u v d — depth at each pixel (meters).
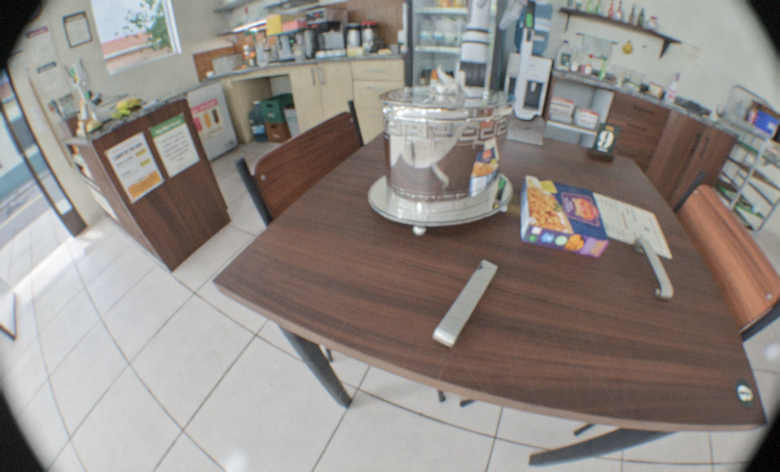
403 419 0.789
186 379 0.841
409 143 0.321
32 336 0.779
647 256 0.304
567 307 0.281
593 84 1.371
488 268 0.303
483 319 0.279
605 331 0.249
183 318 1.073
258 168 0.460
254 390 0.847
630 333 0.241
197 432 0.685
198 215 1.419
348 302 0.303
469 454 0.681
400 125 0.311
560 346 0.244
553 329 0.261
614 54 1.455
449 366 0.240
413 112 0.292
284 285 0.322
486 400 0.226
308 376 0.909
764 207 1.250
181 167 1.230
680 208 0.489
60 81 1.089
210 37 2.384
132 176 0.968
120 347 0.893
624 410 0.177
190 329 1.030
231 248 1.471
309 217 0.432
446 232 0.395
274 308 0.295
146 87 1.937
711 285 0.270
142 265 1.347
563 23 1.500
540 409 0.204
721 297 0.249
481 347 0.253
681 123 1.181
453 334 0.241
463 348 0.254
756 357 0.619
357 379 0.906
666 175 1.437
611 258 0.338
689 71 1.184
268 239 0.392
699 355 0.195
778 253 1.145
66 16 0.865
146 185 1.055
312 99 2.200
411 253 0.363
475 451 0.687
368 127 2.181
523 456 0.651
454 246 0.372
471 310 0.260
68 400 0.604
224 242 1.515
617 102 1.357
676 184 1.424
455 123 0.298
